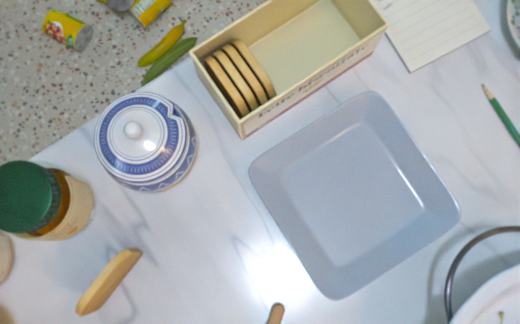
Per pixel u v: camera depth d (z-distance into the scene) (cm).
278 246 51.0
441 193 49.7
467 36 54.2
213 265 50.8
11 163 42.9
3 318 50.4
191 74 54.7
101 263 51.2
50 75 136.6
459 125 53.0
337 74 52.2
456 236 50.8
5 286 50.9
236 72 47.1
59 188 44.3
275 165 51.2
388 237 50.2
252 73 47.2
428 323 49.3
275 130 53.3
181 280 50.6
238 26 48.5
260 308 49.9
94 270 51.0
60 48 138.0
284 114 53.6
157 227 51.7
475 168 52.1
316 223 50.7
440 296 49.8
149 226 51.7
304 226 50.5
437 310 49.5
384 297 49.9
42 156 53.4
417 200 50.9
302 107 53.7
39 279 51.0
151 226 51.7
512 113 53.1
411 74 54.1
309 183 51.5
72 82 136.1
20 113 134.8
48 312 50.4
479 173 52.0
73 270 51.1
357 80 54.2
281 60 54.4
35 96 135.6
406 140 50.7
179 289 50.5
